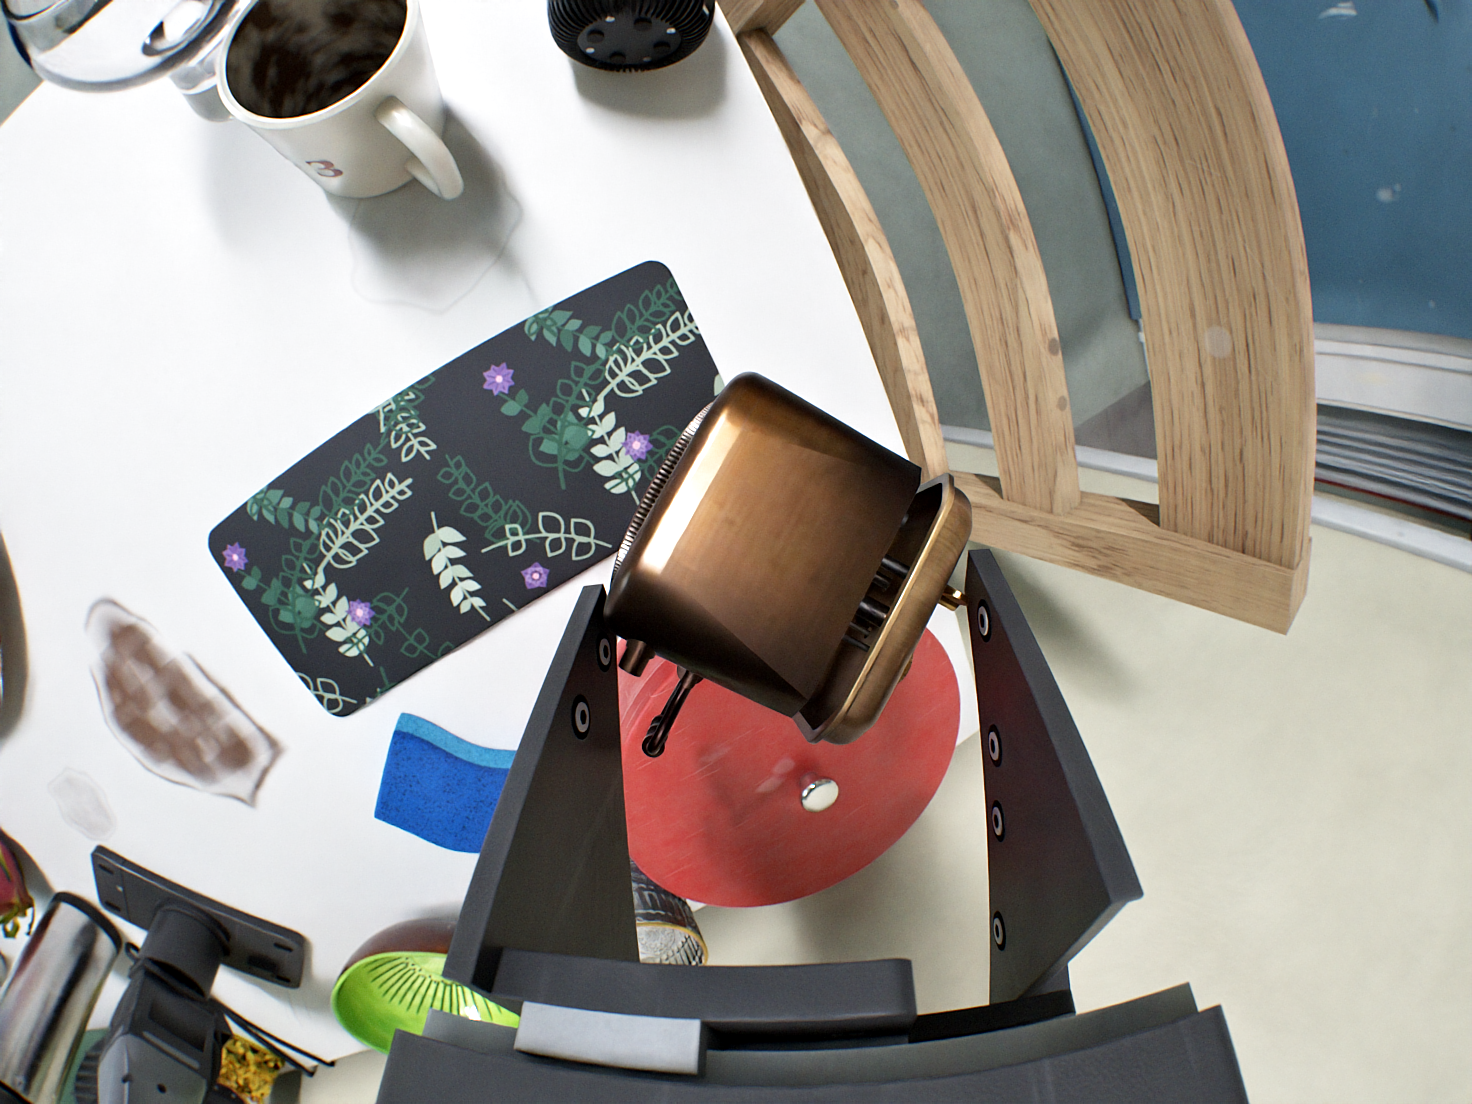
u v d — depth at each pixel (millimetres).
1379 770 240
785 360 308
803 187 282
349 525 247
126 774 220
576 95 227
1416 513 930
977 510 362
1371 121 486
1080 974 260
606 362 272
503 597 287
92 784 208
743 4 240
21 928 174
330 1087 311
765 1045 61
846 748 285
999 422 318
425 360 244
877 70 228
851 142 964
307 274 208
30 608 172
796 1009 53
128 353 176
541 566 289
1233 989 201
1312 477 173
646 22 179
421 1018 306
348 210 206
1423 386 674
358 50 161
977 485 377
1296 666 348
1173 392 213
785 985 55
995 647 97
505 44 205
